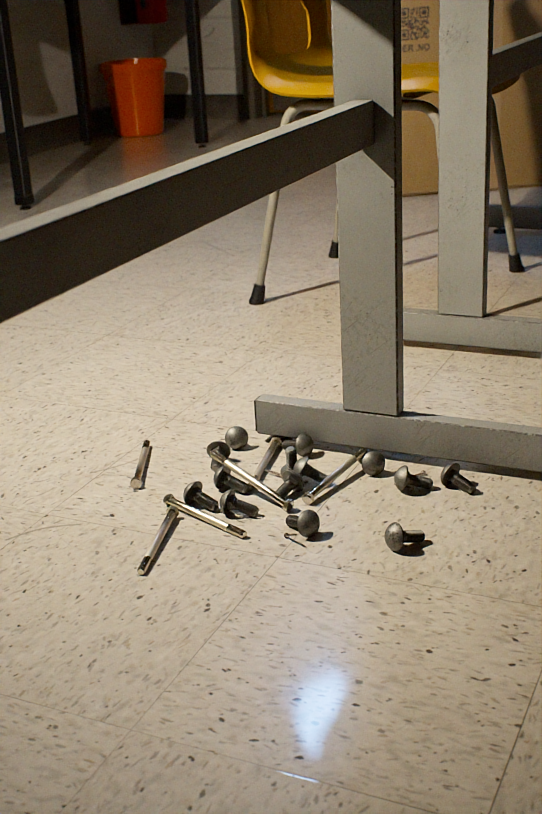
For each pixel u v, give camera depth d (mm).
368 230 1285
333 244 2334
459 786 840
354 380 1366
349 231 1295
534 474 1332
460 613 1060
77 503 1324
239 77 4494
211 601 1103
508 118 2851
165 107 4683
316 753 884
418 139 2843
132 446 1474
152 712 943
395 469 1365
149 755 892
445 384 1626
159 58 4267
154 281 2249
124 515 1288
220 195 914
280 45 4484
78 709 953
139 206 800
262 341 1856
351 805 827
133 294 2167
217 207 911
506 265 2223
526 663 980
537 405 1533
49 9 3935
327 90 1837
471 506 1264
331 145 1125
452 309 1726
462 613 1060
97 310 2077
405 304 2010
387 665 988
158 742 906
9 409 1624
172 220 846
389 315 1313
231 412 1568
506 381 1624
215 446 1403
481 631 1030
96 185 3302
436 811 817
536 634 1021
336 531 1225
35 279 696
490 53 1568
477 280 1691
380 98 1221
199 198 881
